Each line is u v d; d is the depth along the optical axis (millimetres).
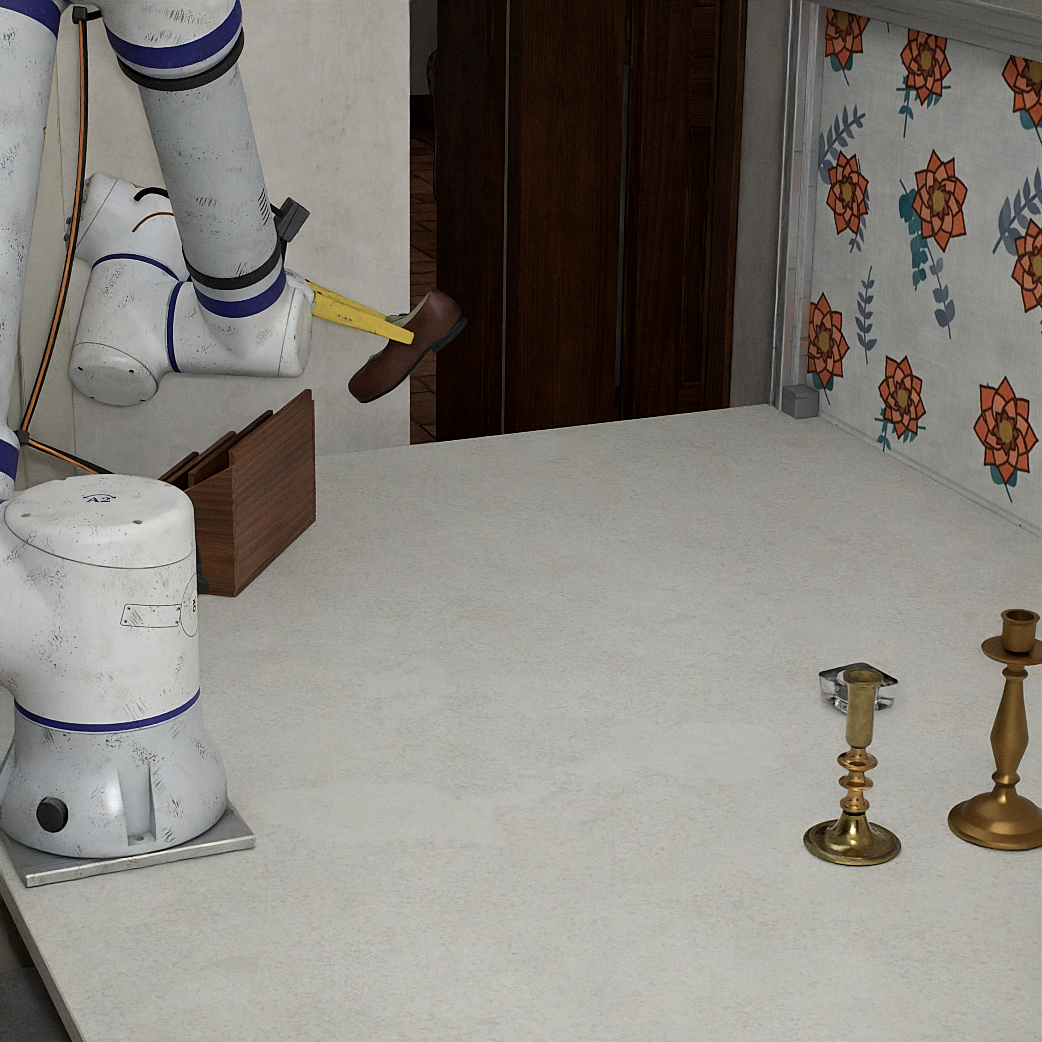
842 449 3170
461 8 5399
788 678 2459
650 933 1965
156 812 2051
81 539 1975
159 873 2050
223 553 2631
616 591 2680
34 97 2163
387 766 2252
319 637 2544
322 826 2136
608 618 2605
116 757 2040
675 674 2464
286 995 1867
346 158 3145
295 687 2421
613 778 2235
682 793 2207
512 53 5249
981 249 2903
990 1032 1831
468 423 5660
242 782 2216
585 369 5490
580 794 2203
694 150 5413
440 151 5620
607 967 1914
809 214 3247
